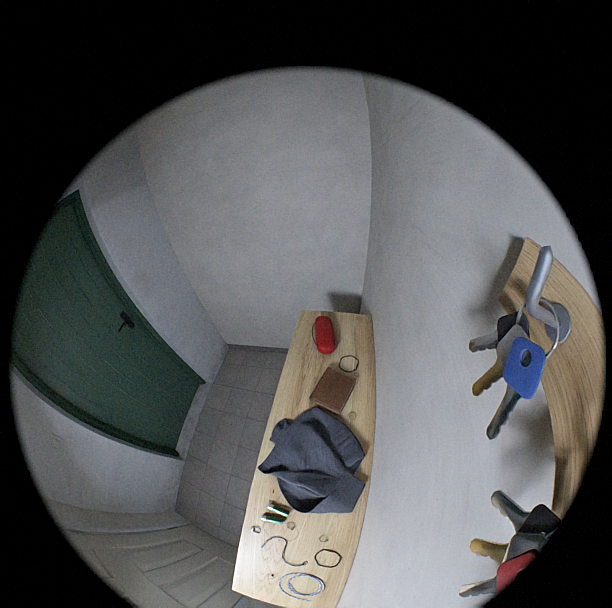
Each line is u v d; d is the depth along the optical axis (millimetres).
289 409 443
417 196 142
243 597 216
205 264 922
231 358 1700
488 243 57
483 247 64
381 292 463
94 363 466
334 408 416
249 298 1158
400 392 270
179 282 959
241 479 1050
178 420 1243
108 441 453
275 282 1014
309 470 338
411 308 243
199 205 555
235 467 1103
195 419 1341
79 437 252
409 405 225
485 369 82
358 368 493
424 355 195
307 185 491
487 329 80
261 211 623
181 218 605
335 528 265
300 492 321
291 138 271
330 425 395
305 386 477
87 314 370
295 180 472
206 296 1181
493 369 53
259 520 284
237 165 383
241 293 1125
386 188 270
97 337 474
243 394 1457
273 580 176
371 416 411
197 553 454
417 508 120
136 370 818
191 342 1214
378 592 68
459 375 117
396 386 295
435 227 128
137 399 820
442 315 150
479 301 86
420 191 128
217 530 786
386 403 342
